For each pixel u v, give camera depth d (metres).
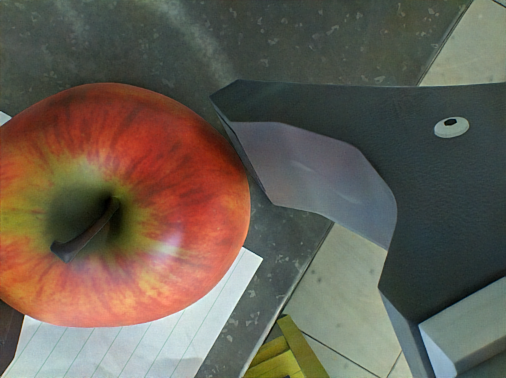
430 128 0.056
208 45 0.144
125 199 0.091
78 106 0.088
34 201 0.081
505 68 1.008
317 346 0.974
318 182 0.079
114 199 0.093
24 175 0.081
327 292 0.974
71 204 0.085
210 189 0.089
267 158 0.086
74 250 0.076
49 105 0.089
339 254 0.976
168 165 0.086
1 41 0.137
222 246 0.094
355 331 0.983
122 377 0.143
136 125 0.087
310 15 0.147
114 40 0.141
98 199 0.091
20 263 0.081
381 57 0.150
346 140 0.062
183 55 0.143
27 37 0.138
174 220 0.086
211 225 0.090
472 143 0.050
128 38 0.141
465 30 0.997
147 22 0.142
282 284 0.148
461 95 0.058
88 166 0.086
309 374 0.666
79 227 0.084
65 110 0.087
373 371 0.989
